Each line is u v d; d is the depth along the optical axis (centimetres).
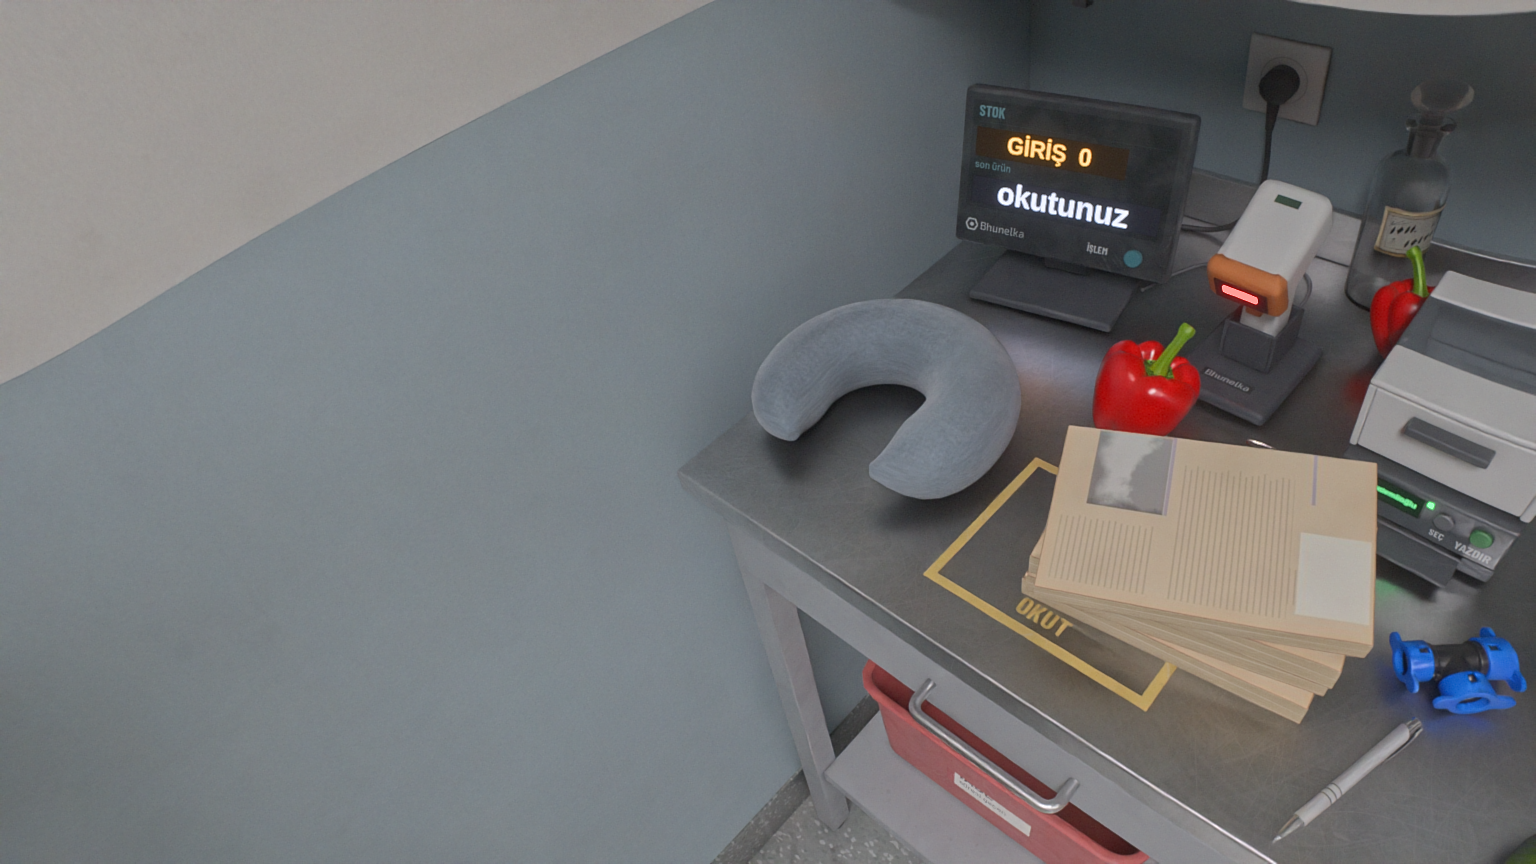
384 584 71.6
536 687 89.9
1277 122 90.1
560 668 91.4
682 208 78.0
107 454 52.1
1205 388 79.7
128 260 49.0
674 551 97.0
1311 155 89.4
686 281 81.8
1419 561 62.9
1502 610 60.2
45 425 49.0
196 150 49.3
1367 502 57.2
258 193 53.1
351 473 65.5
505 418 73.5
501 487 76.2
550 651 89.2
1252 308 72.8
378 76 55.4
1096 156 84.3
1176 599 57.5
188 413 55.1
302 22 50.6
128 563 55.6
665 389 85.6
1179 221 82.8
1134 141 81.4
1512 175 76.8
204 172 50.2
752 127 80.0
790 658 108.4
